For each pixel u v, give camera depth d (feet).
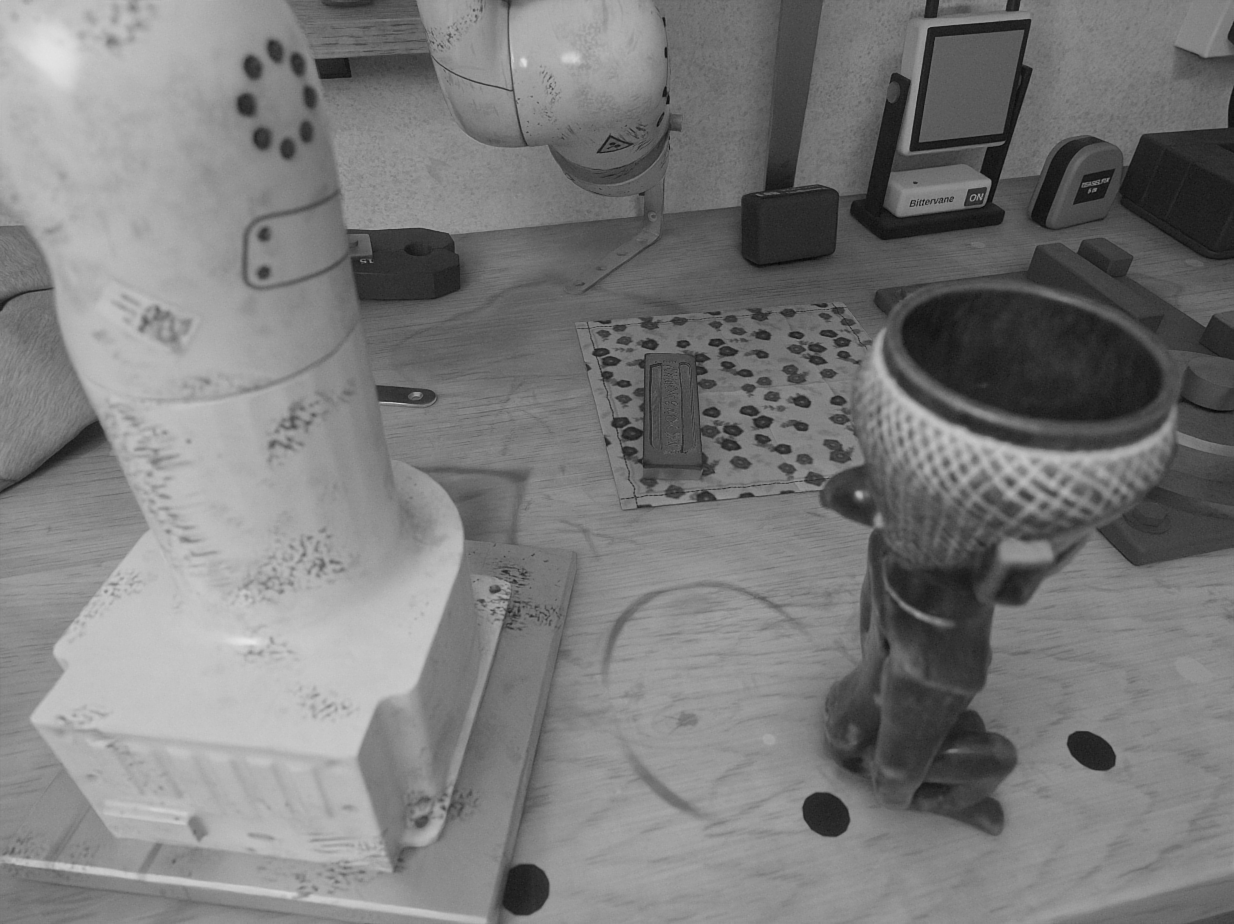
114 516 1.537
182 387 0.744
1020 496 0.707
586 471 1.643
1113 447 0.694
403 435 1.724
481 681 1.193
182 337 0.712
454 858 1.021
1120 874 1.066
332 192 0.768
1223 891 1.117
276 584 0.909
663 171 1.858
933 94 2.239
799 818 1.114
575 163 1.664
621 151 1.597
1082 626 1.363
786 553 1.479
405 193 2.346
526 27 1.424
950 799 1.082
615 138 1.542
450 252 2.178
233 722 0.879
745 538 1.507
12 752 1.181
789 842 1.090
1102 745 1.201
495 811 1.066
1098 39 2.573
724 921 1.016
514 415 1.779
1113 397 0.834
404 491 1.151
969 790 1.047
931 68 2.202
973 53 2.213
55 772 1.158
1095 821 1.117
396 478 1.172
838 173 2.632
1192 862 1.079
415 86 2.185
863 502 0.882
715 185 2.556
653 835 1.094
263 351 0.753
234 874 1.006
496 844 1.034
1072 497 0.704
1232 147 2.471
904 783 0.977
